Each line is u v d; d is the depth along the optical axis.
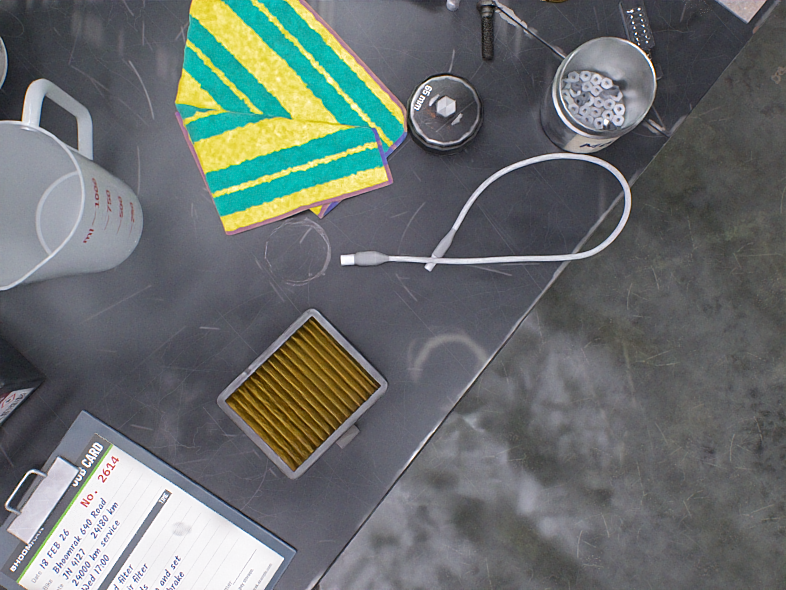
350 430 0.702
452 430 1.589
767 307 1.592
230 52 0.726
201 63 0.721
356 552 1.582
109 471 0.712
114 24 0.733
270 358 0.704
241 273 0.723
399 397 0.717
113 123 0.730
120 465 0.712
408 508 1.584
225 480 0.716
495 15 0.730
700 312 1.593
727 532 1.576
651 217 1.601
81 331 0.723
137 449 0.714
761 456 1.581
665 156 1.606
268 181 0.716
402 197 0.724
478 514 1.582
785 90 1.608
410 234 0.723
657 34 0.727
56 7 0.734
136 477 0.712
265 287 0.722
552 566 1.577
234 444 0.717
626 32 0.725
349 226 0.724
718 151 1.605
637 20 0.720
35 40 0.733
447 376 0.717
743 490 1.579
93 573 0.709
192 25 0.722
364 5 0.731
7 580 0.711
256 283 0.723
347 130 0.715
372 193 0.725
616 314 1.595
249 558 0.708
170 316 0.722
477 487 1.584
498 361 1.594
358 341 0.719
